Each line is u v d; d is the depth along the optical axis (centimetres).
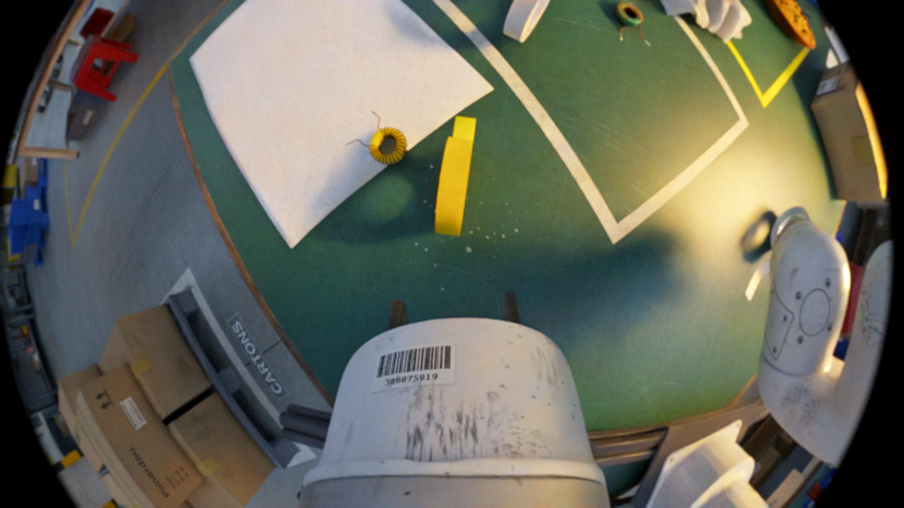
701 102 25.8
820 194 24.7
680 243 27.4
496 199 27.9
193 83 28.2
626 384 28.8
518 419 7.0
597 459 26.6
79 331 123.2
